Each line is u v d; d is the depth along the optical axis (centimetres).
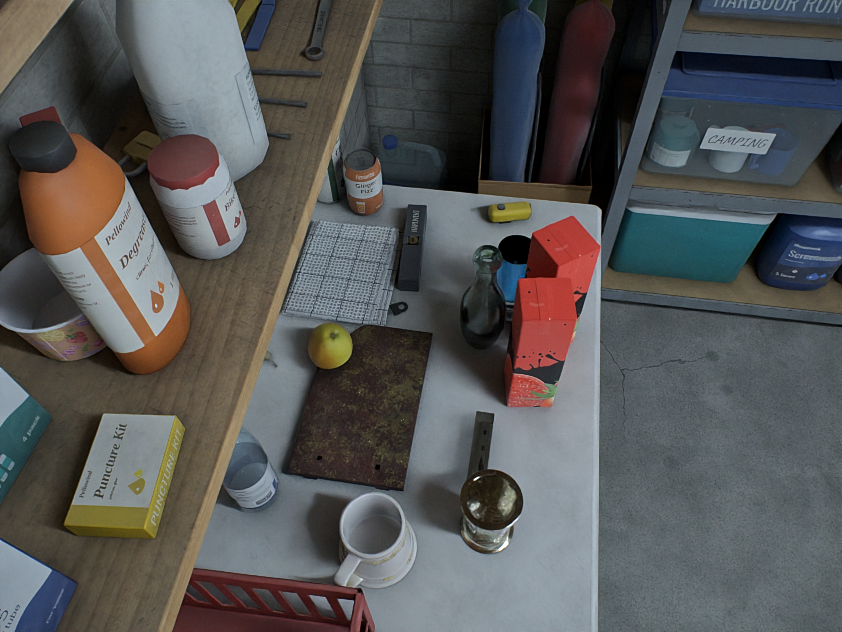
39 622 45.6
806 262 182.1
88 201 45.2
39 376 59.4
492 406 103.2
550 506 94.3
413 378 104.3
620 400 185.4
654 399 185.3
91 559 50.4
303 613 87.3
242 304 63.2
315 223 123.7
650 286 194.5
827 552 161.6
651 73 136.3
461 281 116.8
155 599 48.6
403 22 187.0
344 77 82.0
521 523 93.0
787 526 165.2
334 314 112.3
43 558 50.5
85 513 49.9
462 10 181.4
